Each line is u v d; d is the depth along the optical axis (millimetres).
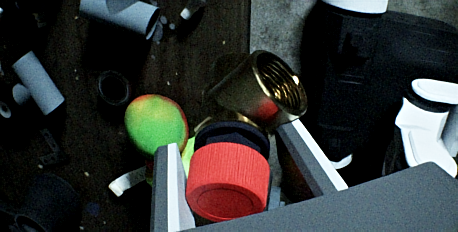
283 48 1221
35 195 493
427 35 951
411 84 936
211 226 78
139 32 355
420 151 645
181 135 380
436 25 976
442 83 925
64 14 395
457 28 1080
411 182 78
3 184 585
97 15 351
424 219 68
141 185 512
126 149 482
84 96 449
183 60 404
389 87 1051
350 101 1070
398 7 1087
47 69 437
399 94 1057
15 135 492
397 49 989
